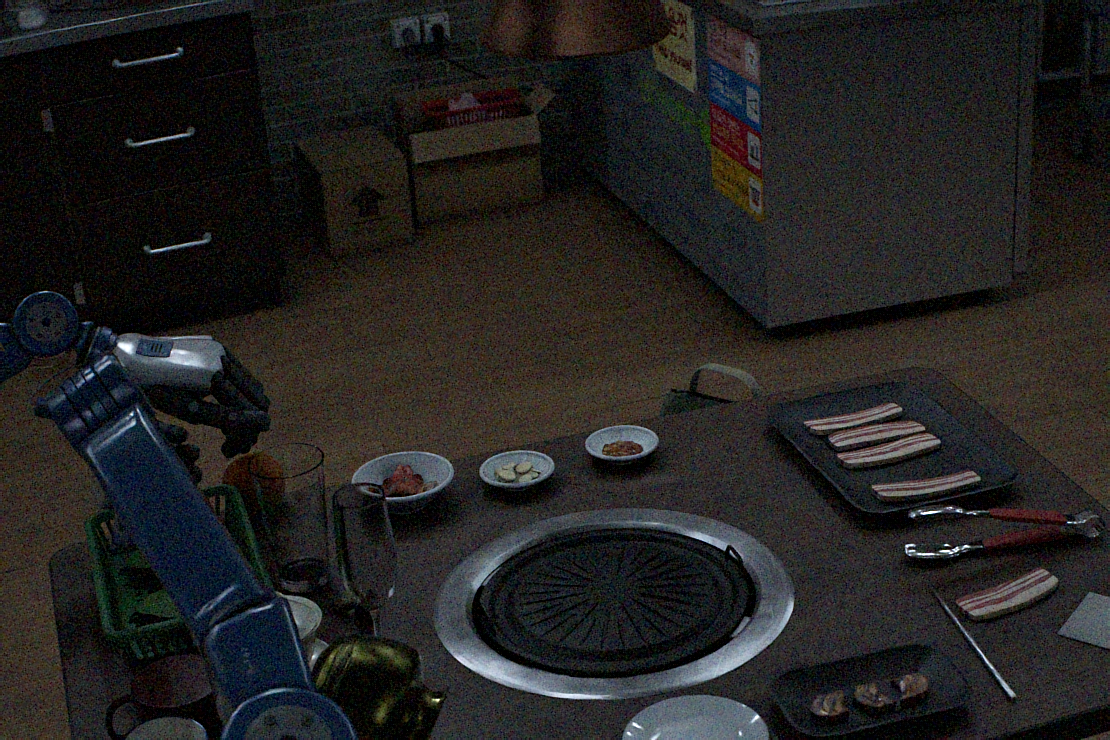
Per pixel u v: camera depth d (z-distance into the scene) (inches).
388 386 165.83
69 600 79.54
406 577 79.49
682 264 188.06
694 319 175.14
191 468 72.34
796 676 70.12
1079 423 152.29
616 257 190.86
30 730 121.45
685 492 84.72
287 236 203.51
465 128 199.44
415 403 162.28
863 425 88.87
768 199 161.18
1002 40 160.77
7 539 145.28
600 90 199.18
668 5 172.06
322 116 202.67
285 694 55.47
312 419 160.80
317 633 75.97
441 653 74.13
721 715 68.74
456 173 201.95
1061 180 206.90
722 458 87.47
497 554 80.55
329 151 196.83
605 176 204.87
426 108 202.39
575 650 73.74
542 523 82.73
